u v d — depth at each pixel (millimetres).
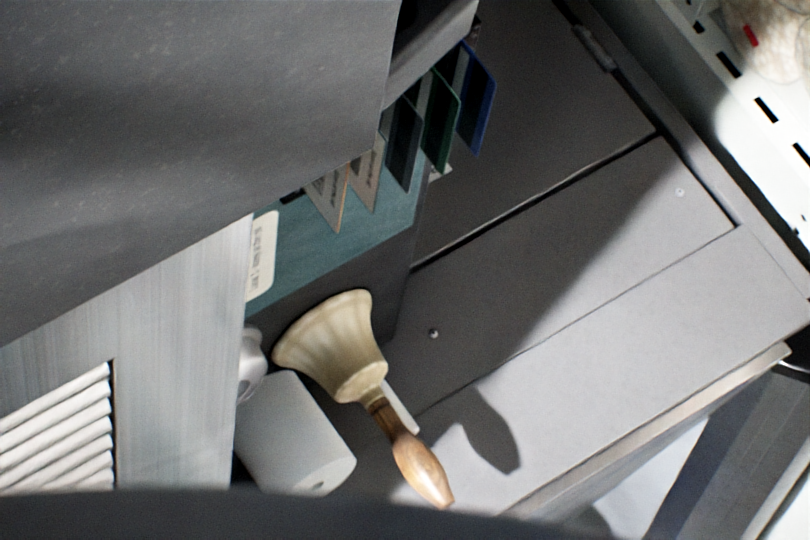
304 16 818
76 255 867
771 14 1791
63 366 961
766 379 1824
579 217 1821
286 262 1441
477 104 1315
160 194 867
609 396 1749
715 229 1829
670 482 2092
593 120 1863
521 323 1773
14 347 916
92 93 772
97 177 825
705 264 1810
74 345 950
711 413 1956
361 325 1592
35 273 858
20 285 859
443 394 1738
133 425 1066
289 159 911
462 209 1813
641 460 1990
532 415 1735
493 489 1704
